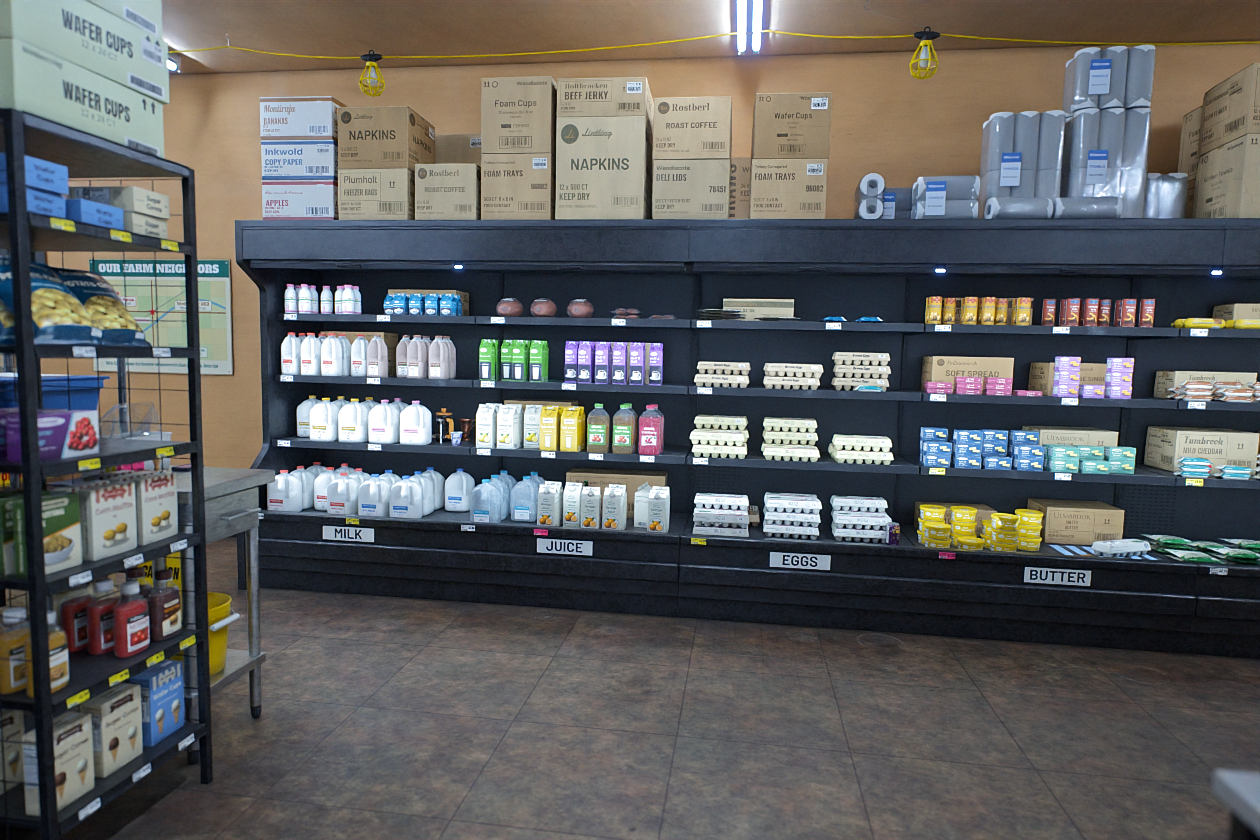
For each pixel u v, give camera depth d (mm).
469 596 4117
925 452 3938
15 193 1672
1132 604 3578
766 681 3202
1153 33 4155
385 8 4068
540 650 3478
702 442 4099
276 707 2870
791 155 3671
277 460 4495
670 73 4680
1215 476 3841
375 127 3975
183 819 2181
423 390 4839
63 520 1884
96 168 2124
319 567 4197
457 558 4044
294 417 4651
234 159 5139
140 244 2011
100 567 1928
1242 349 4145
